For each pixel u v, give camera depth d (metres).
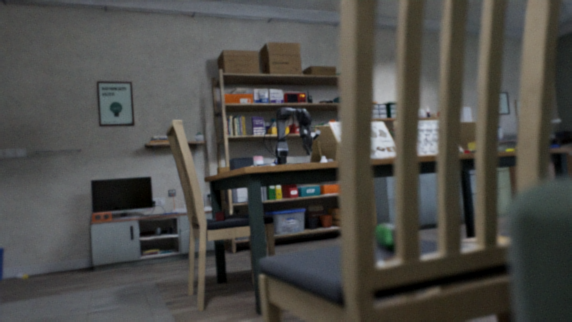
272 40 5.102
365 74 0.622
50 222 4.105
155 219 4.094
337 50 5.411
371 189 0.643
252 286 2.778
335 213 4.952
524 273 0.389
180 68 4.679
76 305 2.652
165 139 4.388
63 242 4.130
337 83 5.254
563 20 6.343
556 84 6.756
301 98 4.914
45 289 3.245
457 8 0.705
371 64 0.624
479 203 0.779
